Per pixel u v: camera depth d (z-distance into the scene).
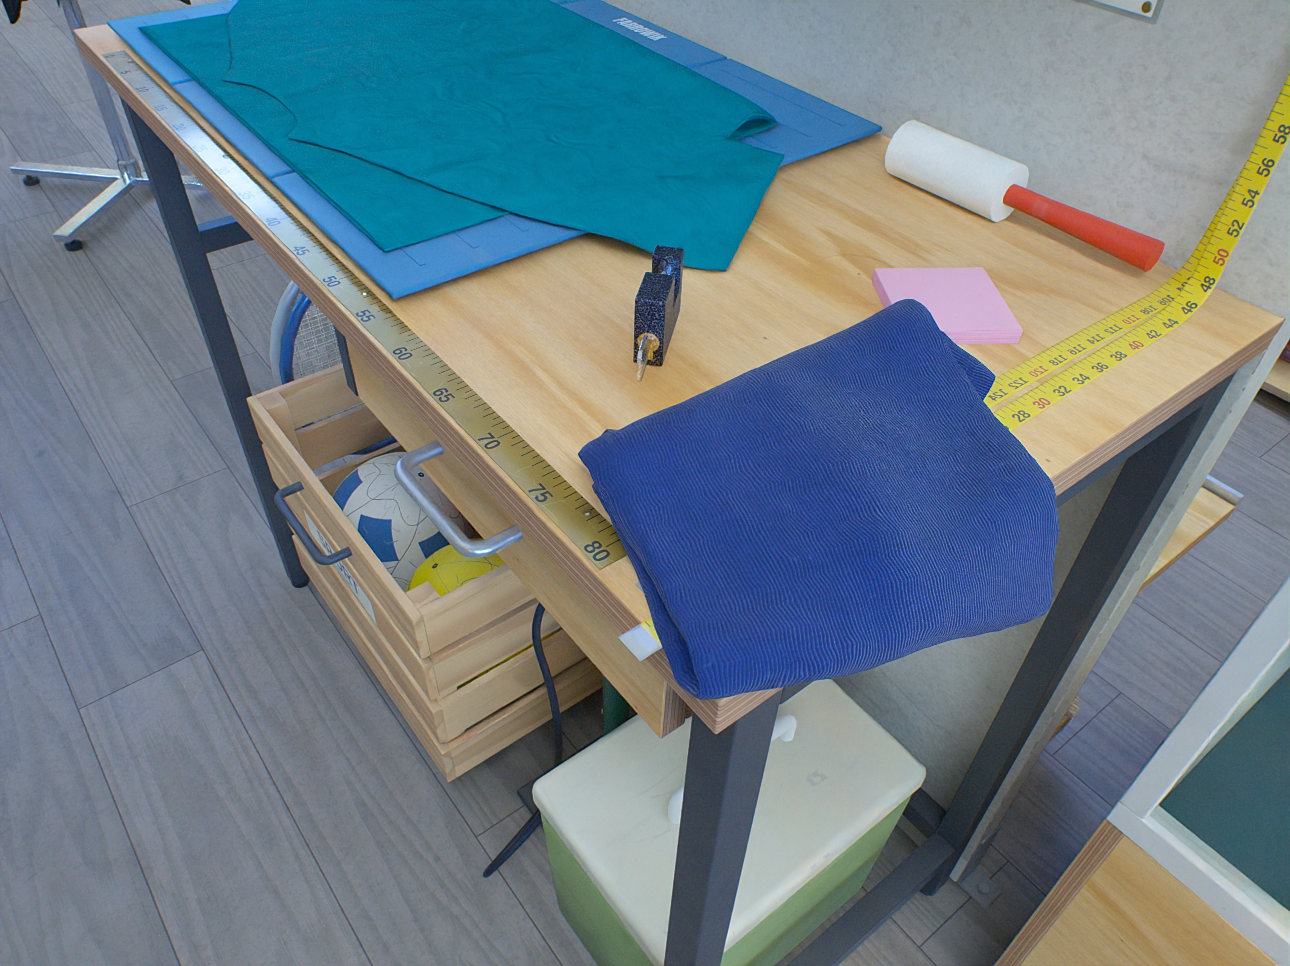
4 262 2.243
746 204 0.687
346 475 1.430
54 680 1.398
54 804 1.257
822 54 0.840
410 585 1.228
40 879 1.184
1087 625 0.825
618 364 0.565
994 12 0.698
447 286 0.623
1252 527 1.705
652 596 0.425
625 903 0.906
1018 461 0.489
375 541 1.291
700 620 0.396
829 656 0.396
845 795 0.993
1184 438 0.667
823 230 0.693
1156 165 0.650
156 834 1.231
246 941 1.137
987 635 0.977
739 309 0.613
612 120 0.772
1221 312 0.627
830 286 0.637
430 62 0.855
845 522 0.435
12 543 1.593
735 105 0.774
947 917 1.181
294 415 1.311
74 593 1.519
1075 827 1.274
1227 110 0.602
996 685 0.997
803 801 0.987
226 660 1.433
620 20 0.984
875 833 1.028
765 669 0.385
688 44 0.938
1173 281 0.642
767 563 0.420
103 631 1.466
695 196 0.682
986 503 0.467
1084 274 0.658
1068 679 0.912
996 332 0.586
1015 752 0.968
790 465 0.462
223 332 1.204
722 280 0.639
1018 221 0.712
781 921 0.988
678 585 0.410
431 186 0.688
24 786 1.275
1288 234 0.603
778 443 0.473
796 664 0.390
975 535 0.453
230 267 2.254
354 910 1.167
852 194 0.737
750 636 0.391
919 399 0.520
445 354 0.568
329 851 1.221
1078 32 0.656
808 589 0.413
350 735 1.345
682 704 0.510
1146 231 0.674
